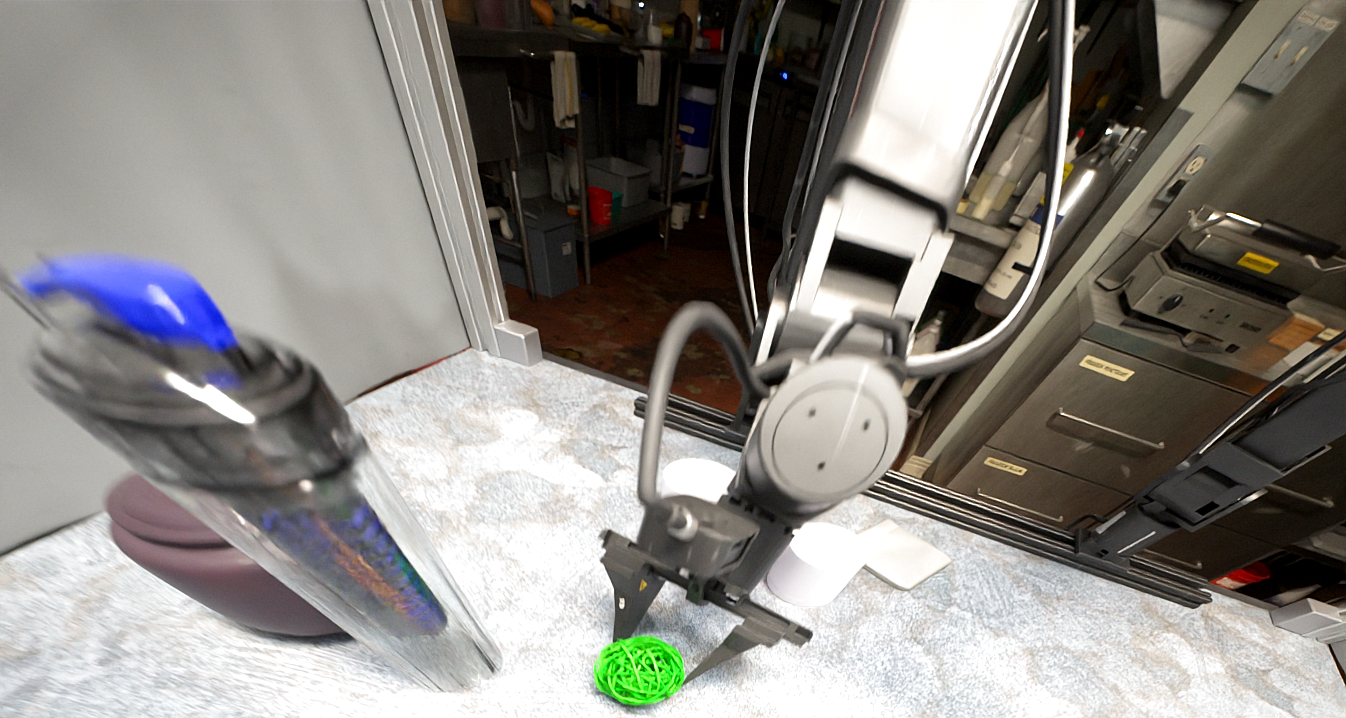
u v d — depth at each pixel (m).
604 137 2.891
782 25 3.278
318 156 0.335
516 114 2.326
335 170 0.347
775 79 3.150
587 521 0.417
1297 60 0.990
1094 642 0.464
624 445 0.488
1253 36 1.002
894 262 0.182
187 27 0.259
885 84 0.152
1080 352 1.183
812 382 0.160
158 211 0.284
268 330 0.361
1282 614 0.541
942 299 3.526
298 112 0.314
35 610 0.284
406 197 0.396
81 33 0.232
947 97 0.154
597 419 0.503
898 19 0.144
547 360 0.552
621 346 2.371
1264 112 1.078
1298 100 1.053
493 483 0.420
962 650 0.422
